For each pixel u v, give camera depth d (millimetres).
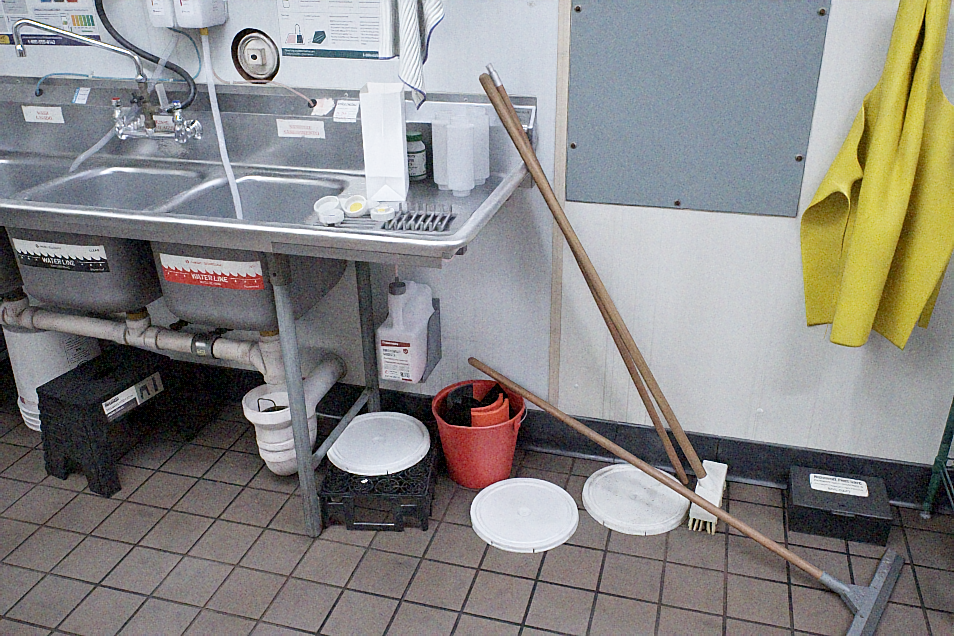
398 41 1874
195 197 2270
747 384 2378
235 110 2408
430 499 2327
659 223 2247
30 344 2662
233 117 2413
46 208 1920
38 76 2591
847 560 2189
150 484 2526
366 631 1991
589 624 2006
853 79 1966
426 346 2491
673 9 2003
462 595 2093
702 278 2280
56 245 2102
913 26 1809
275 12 2293
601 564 2191
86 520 2377
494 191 1977
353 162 2368
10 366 3184
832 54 1955
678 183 2179
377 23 2225
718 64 2028
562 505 2384
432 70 2240
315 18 2267
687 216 2218
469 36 2173
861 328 2046
